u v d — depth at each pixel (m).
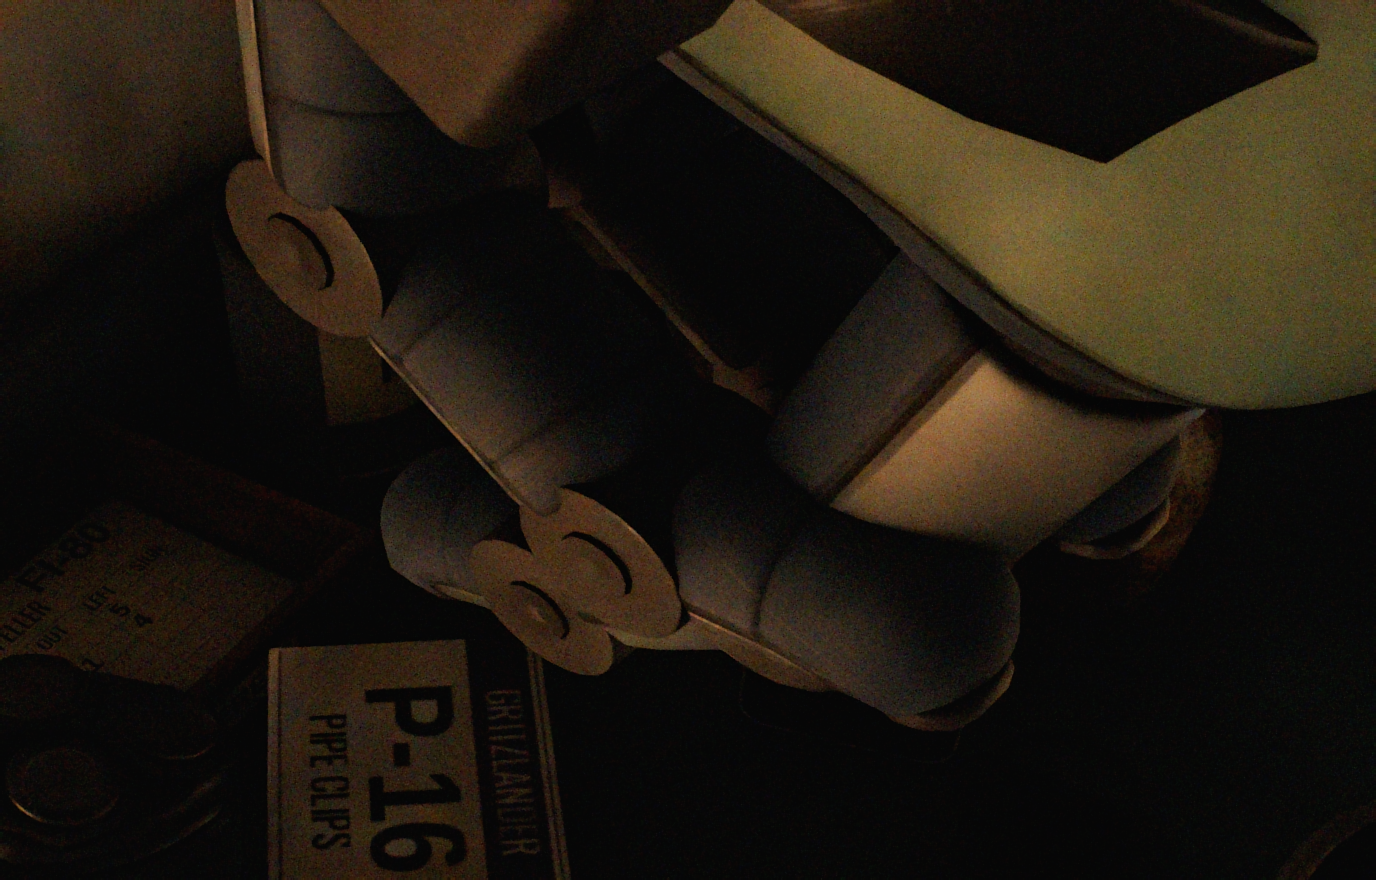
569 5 0.064
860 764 0.525
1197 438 0.521
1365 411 0.671
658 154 0.143
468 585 0.180
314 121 0.121
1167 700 0.550
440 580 0.184
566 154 0.145
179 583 0.558
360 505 0.600
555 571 0.142
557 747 0.524
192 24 0.594
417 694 0.487
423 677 0.492
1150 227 0.079
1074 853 0.501
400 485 0.187
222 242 0.556
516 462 0.134
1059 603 0.564
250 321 0.566
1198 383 0.089
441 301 0.131
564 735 0.528
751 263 0.144
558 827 0.454
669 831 0.502
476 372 0.132
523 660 0.499
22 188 0.552
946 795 0.517
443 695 0.487
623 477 0.133
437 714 0.482
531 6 0.064
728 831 0.503
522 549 0.167
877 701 0.125
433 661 0.497
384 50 0.072
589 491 0.132
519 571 0.170
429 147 0.124
